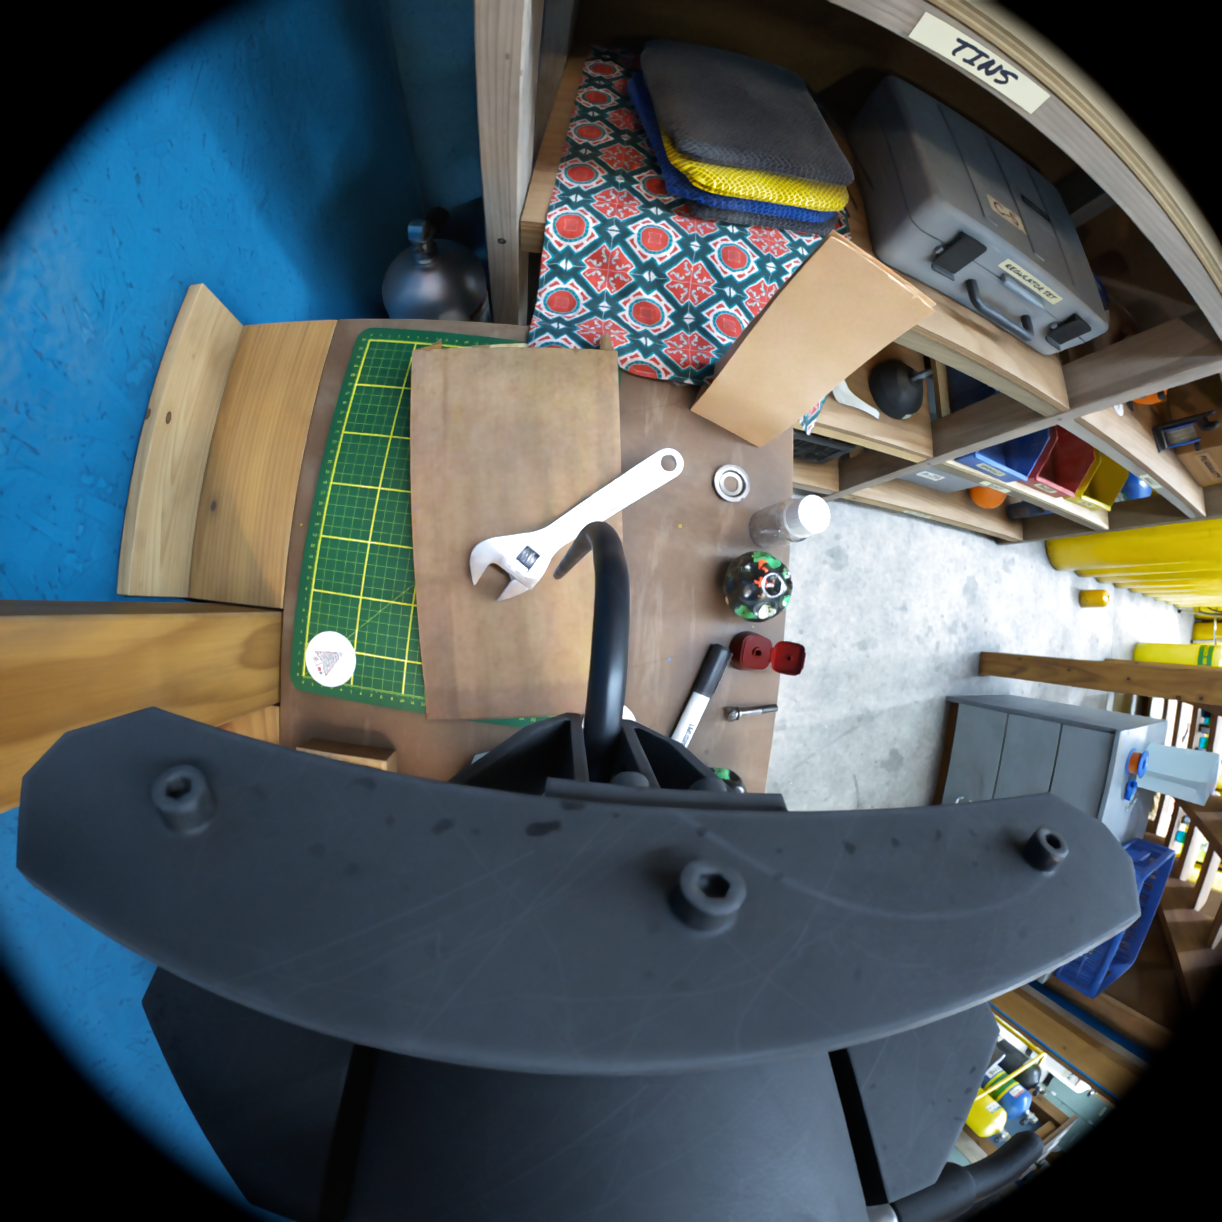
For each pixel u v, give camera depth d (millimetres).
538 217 422
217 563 389
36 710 123
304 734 403
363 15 313
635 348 452
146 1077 185
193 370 330
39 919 150
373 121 505
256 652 357
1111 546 1306
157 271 251
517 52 210
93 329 204
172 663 240
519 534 402
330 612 406
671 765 93
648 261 453
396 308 676
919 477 1291
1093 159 163
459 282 672
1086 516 1039
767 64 369
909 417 913
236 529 393
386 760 383
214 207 285
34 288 132
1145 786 788
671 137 368
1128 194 171
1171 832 1200
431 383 380
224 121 231
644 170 441
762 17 353
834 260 236
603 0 354
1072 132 152
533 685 433
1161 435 634
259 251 391
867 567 1476
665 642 458
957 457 922
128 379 263
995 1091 1191
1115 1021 586
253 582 396
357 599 411
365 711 413
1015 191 384
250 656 347
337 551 408
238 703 327
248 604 396
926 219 386
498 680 428
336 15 268
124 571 292
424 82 536
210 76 177
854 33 338
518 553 403
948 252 411
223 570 390
